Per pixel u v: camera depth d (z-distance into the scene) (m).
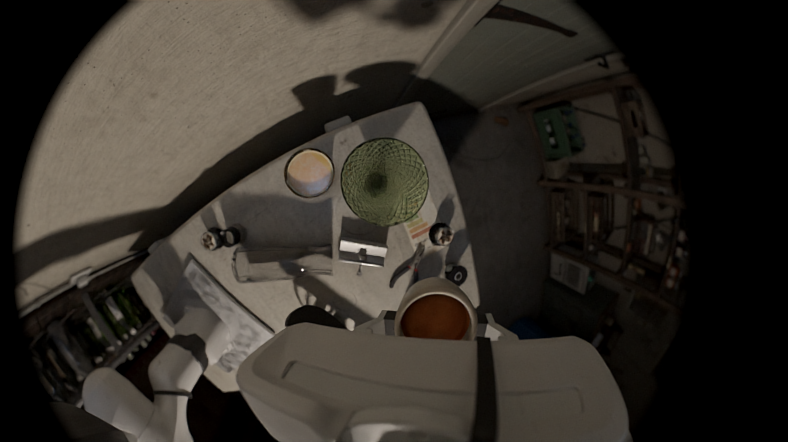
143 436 0.122
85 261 0.238
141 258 0.536
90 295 0.314
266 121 0.353
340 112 0.488
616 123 0.398
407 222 0.418
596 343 0.862
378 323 0.142
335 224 0.411
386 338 0.108
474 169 1.195
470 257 0.455
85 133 0.064
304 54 0.195
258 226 0.400
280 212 0.395
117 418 0.101
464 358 0.079
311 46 0.182
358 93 0.402
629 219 0.460
